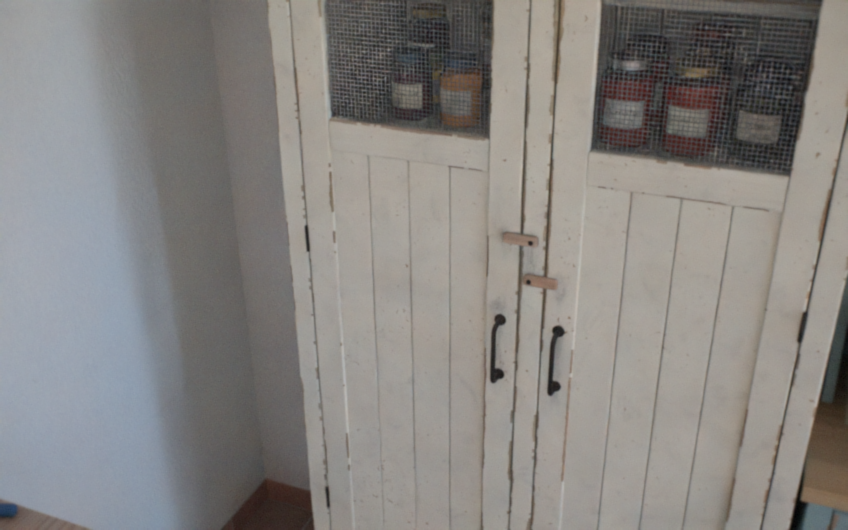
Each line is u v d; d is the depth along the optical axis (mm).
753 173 1307
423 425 1768
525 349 1591
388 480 1871
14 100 1671
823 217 1294
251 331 2558
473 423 1717
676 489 1603
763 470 1511
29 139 1719
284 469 2757
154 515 2303
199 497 2481
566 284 1503
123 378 2096
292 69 1528
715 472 1556
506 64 1378
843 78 1205
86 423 2006
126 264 2036
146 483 2248
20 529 1574
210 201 2288
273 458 2754
